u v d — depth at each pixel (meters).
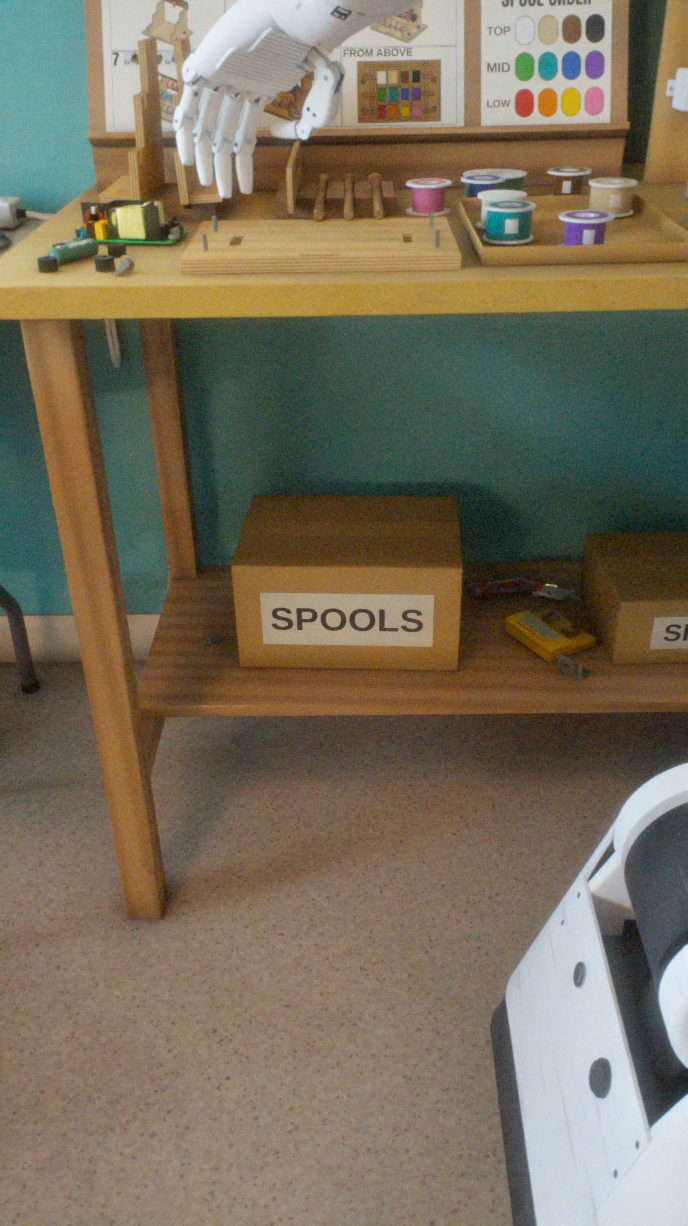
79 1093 1.116
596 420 1.610
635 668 1.400
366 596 1.346
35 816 1.489
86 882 1.377
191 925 1.310
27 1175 1.042
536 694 1.352
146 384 1.474
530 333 1.540
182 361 1.563
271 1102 1.103
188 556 1.617
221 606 1.559
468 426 1.615
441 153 1.233
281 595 1.353
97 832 1.458
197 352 1.556
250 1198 1.018
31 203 1.449
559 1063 0.911
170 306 0.877
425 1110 1.092
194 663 1.428
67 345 0.935
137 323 1.534
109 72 1.220
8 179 1.433
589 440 1.627
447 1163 1.044
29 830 1.464
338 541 1.387
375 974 1.241
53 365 0.945
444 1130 1.073
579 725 1.650
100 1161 1.052
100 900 1.349
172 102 1.221
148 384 1.474
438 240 0.918
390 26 1.214
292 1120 1.085
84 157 1.418
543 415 1.605
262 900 1.344
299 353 1.556
